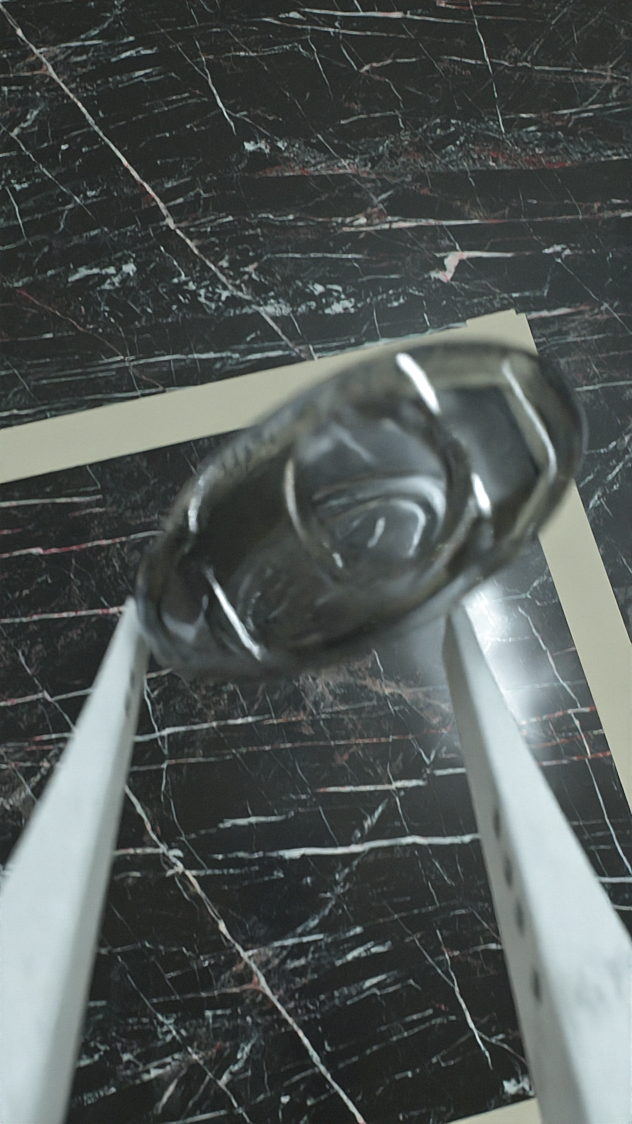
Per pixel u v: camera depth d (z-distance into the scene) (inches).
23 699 21.83
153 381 23.66
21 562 22.52
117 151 25.02
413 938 21.07
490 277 24.70
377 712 22.12
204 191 24.88
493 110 25.81
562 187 25.38
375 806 21.66
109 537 22.75
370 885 21.28
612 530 23.35
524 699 22.34
